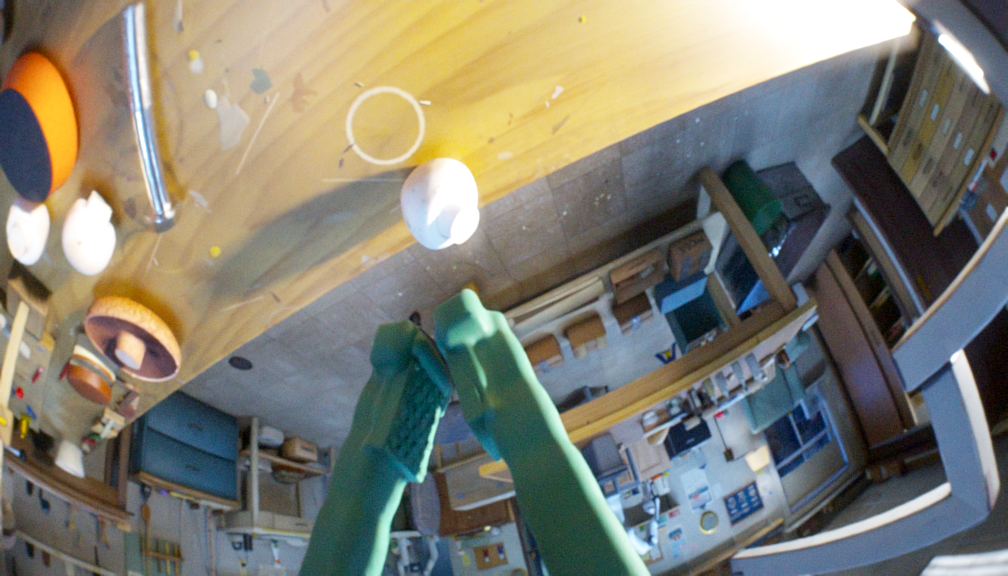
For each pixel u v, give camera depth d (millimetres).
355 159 194
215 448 1774
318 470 2647
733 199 1404
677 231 1506
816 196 1525
